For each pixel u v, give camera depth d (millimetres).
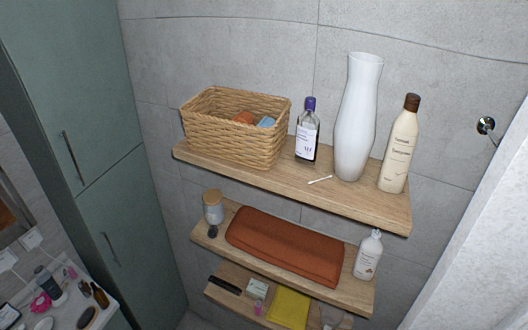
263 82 764
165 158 1154
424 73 551
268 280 1181
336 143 601
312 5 600
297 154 679
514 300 332
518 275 312
